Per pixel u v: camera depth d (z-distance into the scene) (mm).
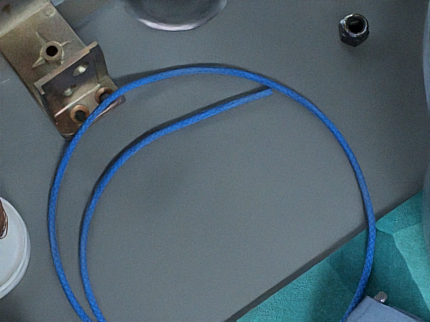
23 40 556
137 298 524
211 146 546
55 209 536
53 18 560
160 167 543
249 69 559
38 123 549
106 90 550
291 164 544
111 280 526
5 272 515
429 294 521
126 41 563
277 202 538
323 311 519
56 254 526
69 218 535
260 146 546
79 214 536
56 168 542
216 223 535
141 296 524
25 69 552
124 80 556
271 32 565
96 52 517
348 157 543
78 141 546
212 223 535
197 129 549
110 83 550
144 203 537
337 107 553
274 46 562
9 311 521
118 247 531
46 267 528
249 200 538
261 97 552
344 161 544
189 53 561
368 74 558
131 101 553
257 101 554
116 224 534
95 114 541
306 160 544
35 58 554
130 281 526
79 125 543
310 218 536
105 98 553
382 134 549
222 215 536
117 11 568
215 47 562
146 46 562
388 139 548
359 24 560
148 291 525
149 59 560
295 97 551
